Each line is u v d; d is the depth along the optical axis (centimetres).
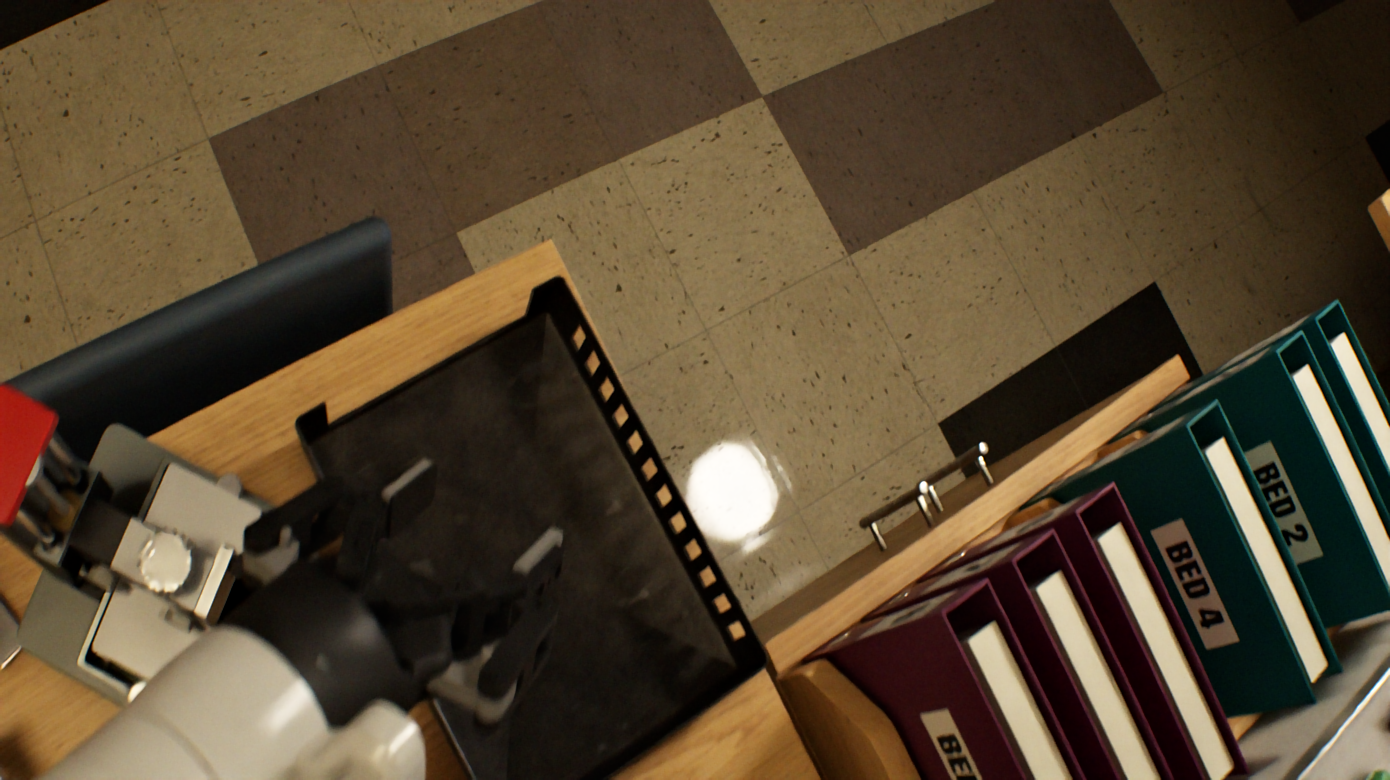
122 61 176.4
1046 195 218.7
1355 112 256.4
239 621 41.1
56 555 63.8
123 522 65.5
